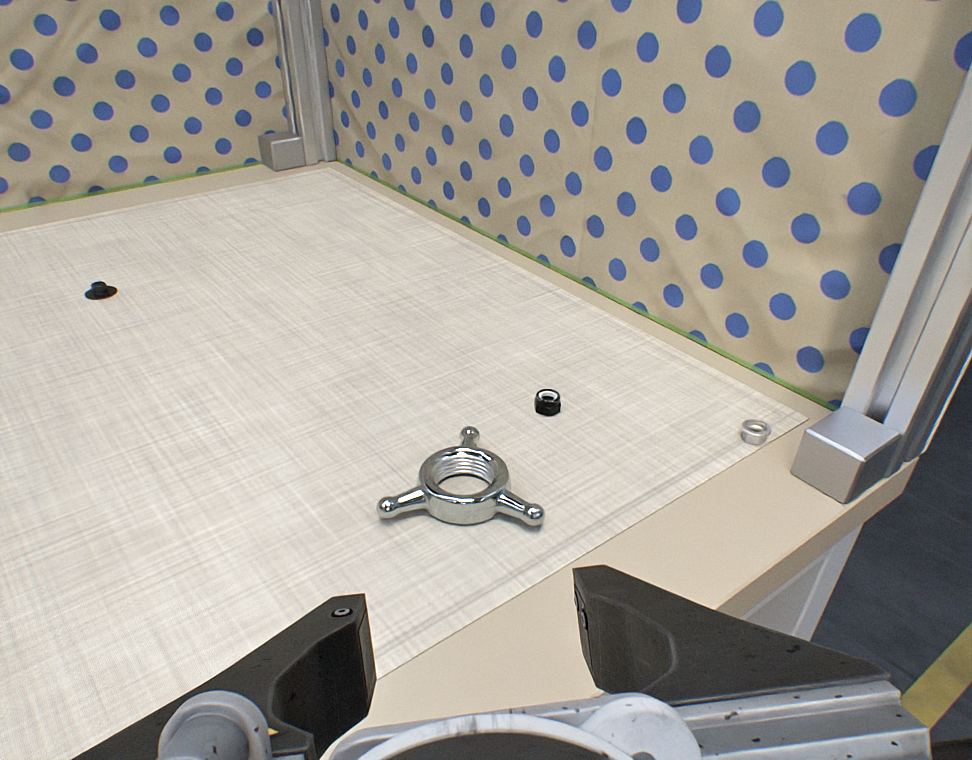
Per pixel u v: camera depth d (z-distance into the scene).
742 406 0.496
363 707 0.181
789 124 0.447
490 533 0.396
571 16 0.547
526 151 0.639
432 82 0.707
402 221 0.754
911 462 0.455
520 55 0.603
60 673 0.322
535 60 0.592
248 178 0.857
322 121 0.880
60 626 0.342
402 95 0.754
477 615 0.351
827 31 0.411
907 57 0.385
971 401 1.712
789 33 0.427
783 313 0.498
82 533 0.390
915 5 0.374
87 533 0.390
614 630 0.176
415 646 0.336
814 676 0.129
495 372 0.525
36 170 0.759
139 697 0.313
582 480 0.432
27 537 0.387
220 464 0.438
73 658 0.328
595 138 0.572
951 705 1.073
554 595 0.364
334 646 0.174
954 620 1.198
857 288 0.452
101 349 0.541
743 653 0.140
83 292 0.614
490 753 0.089
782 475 0.441
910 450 0.447
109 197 0.799
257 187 0.829
